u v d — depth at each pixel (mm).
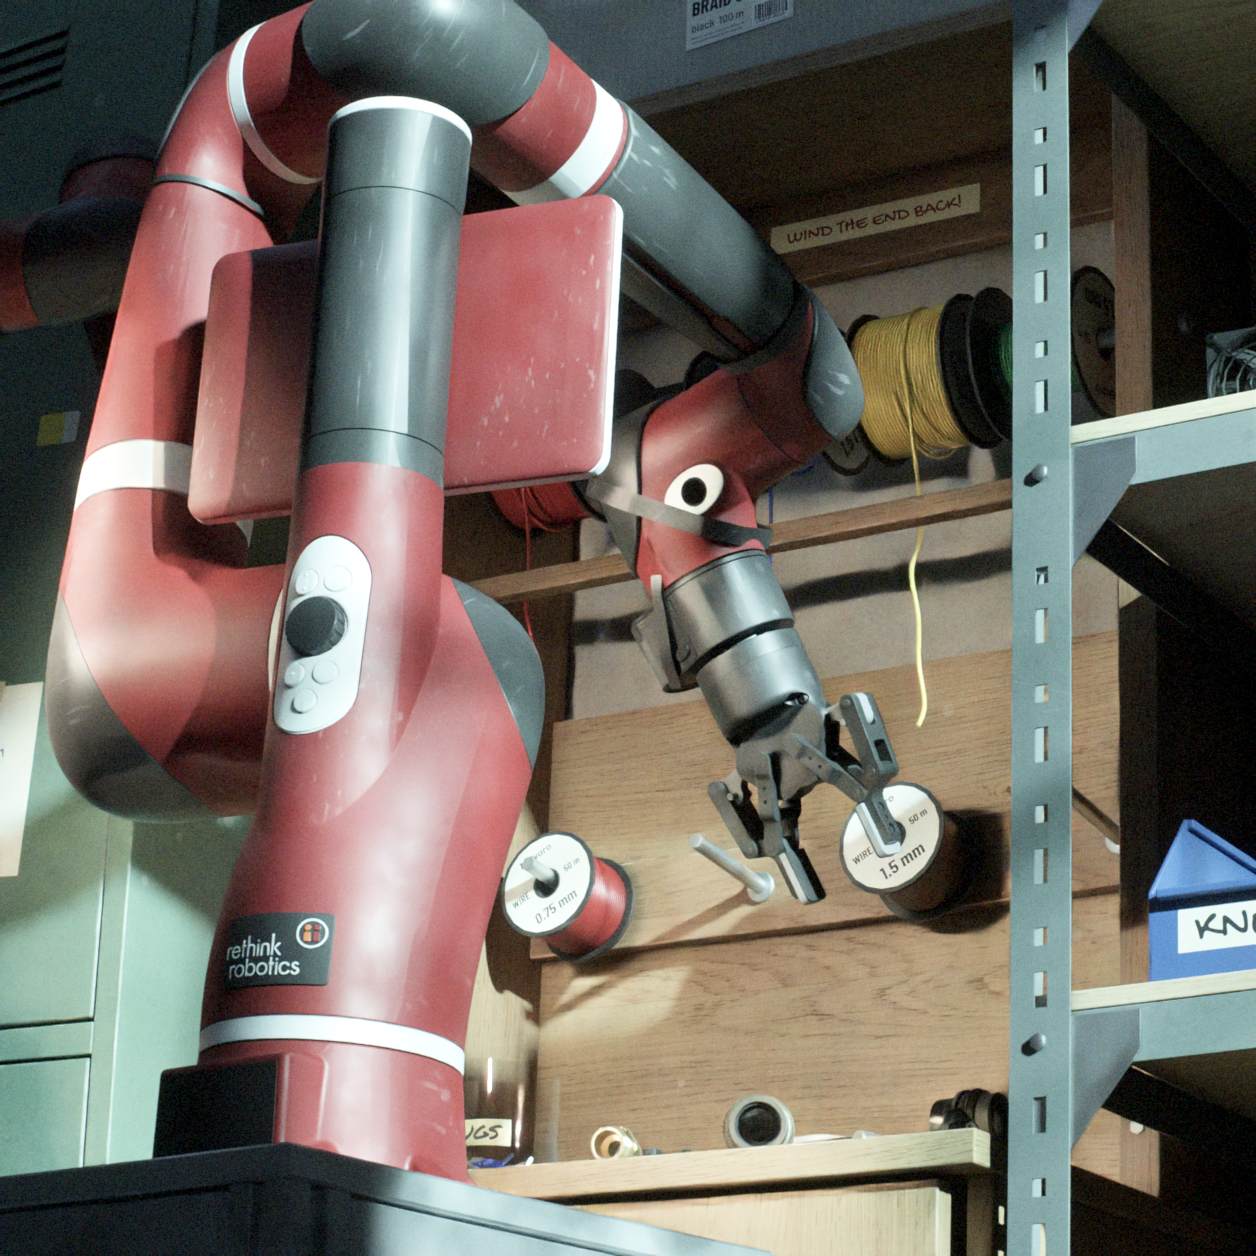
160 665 1806
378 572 1720
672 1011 2761
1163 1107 2253
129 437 1912
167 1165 1470
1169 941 2080
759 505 2929
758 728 2248
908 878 2575
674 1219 2158
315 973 1614
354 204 1804
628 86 2902
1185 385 2577
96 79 2817
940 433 2654
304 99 1990
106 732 1815
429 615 1737
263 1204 1431
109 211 2314
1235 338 2274
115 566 1863
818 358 2198
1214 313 2657
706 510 2237
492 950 2783
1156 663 2437
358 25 1955
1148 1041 2038
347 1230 1436
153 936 2499
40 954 2506
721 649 2248
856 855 2610
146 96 2775
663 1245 1594
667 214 2082
